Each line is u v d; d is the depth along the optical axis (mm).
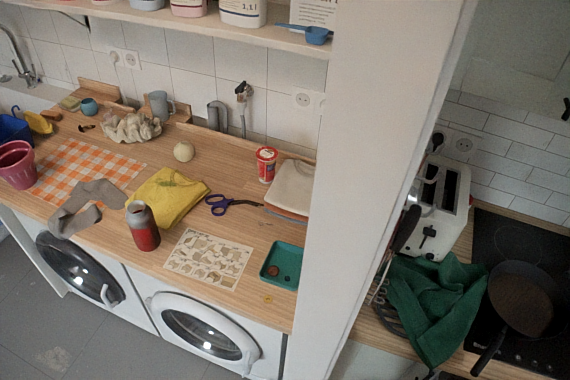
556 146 1003
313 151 1379
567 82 596
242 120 1334
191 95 1417
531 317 919
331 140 407
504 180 1148
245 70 1251
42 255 1495
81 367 1620
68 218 1085
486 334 891
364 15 304
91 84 1576
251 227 1111
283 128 1359
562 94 612
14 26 1528
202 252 1039
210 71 1307
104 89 1566
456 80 679
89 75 1558
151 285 1287
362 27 312
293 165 1224
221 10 907
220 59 1257
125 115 1473
